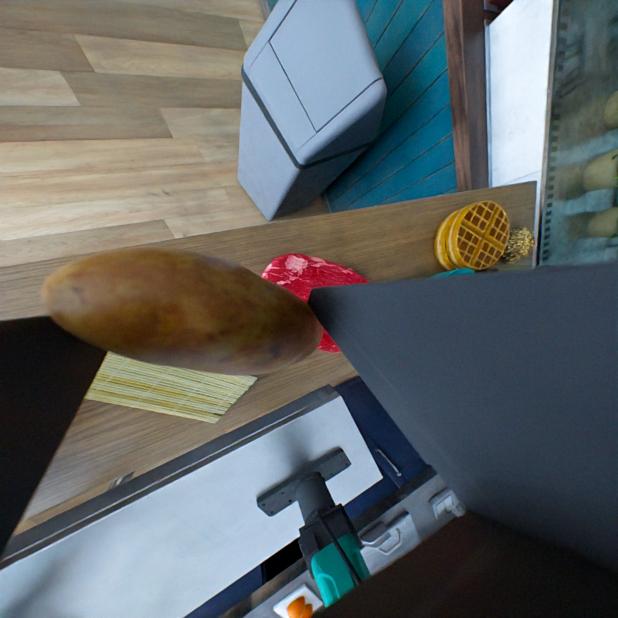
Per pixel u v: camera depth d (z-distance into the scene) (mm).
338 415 379
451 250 364
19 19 749
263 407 333
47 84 807
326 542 264
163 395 264
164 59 909
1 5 729
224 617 643
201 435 304
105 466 265
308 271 286
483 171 589
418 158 685
